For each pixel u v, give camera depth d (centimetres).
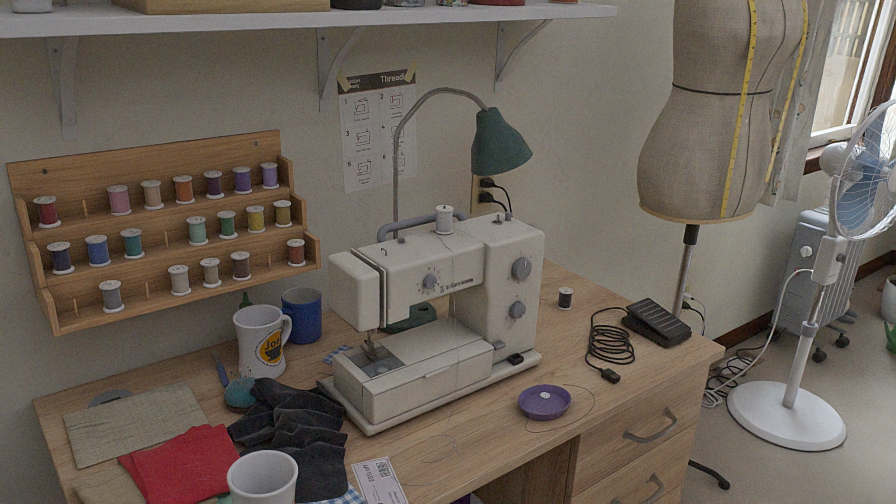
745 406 247.7
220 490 97.7
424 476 106.4
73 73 102.8
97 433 112.1
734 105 162.8
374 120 146.1
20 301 115.8
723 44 153.6
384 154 150.6
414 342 124.4
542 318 153.9
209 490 97.1
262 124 131.2
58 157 111.1
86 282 110.6
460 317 131.7
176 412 117.8
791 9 154.6
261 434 110.1
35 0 89.3
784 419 240.3
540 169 182.9
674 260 240.7
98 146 115.0
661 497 156.5
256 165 132.3
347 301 109.4
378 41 140.3
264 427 114.6
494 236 121.8
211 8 97.8
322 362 134.4
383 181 152.9
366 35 138.2
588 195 199.1
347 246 153.1
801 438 232.6
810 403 250.0
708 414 247.8
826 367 279.7
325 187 144.5
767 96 167.5
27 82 105.8
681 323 147.6
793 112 219.4
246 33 123.5
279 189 131.5
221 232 126.8
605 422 129.1
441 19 120.4
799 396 253.8
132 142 118.0
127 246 114.2
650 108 202.8
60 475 103.7
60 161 111.4
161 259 116.8
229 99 125.7
